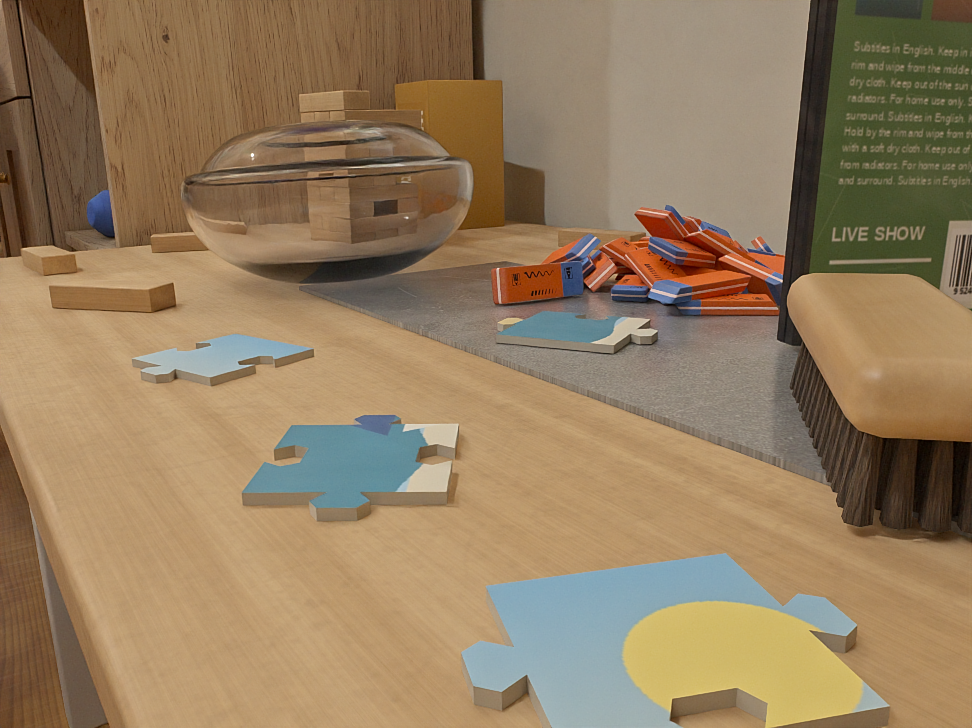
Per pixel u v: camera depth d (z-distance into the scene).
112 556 0.224
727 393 0.335
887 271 0.394
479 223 0.928
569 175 0.952
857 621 0.187
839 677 0.162
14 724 0.873
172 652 0.182
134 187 0.861
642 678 0.163
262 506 0.252
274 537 0.232
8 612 1.080
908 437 0.211
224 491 0.263
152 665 0.178
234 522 0.242
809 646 0.172
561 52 0.930
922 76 0.375
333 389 0.364
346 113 0.699
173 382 0.380
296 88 0.926
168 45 0.850
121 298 0.533
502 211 0.938
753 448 0.279
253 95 0.904
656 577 0.199
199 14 0.859
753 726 0.155
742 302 0.466
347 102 0.699
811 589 0.200
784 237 0.729
